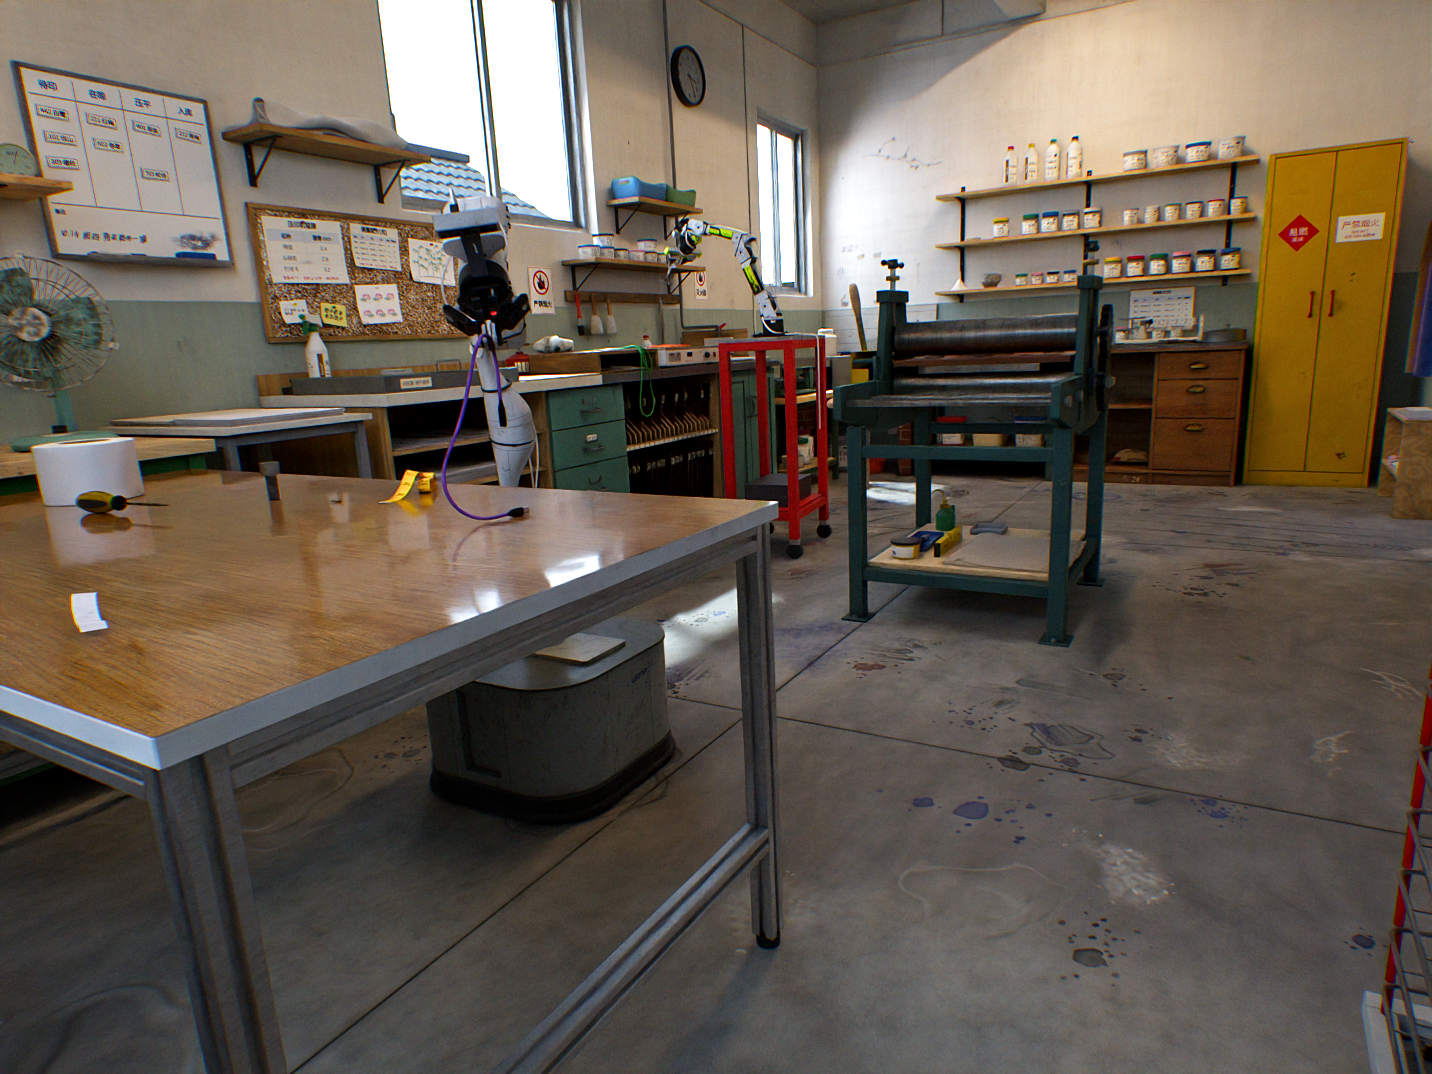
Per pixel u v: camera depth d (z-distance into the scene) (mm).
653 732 2020
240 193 2825
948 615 3051
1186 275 5307
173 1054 1264
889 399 2929
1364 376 4785
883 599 3271
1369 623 2771
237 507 1470
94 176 2457
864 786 1921
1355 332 4763
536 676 1828
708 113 5148
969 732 2155
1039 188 5696
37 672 701
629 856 1700
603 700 1843
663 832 1778
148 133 2563
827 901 1535
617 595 1003
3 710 684
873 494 5435
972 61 5810
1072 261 5778
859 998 1307
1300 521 4179
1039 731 2142
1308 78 4974
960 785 1905
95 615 846
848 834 1739
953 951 1396
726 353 3827
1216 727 2117
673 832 1777
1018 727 2169
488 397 1791
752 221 5690
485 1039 1264
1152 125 5392
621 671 1892
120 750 593
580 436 3437
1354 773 1875
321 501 1490
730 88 5337
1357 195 4631
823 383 4127
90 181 2449
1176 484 5252
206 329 2765
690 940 1452
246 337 2877
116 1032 1312
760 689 1315
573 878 1638
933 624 2964
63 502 1576
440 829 1831
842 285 6585
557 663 1898
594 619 957
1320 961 1336
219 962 626
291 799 1987
